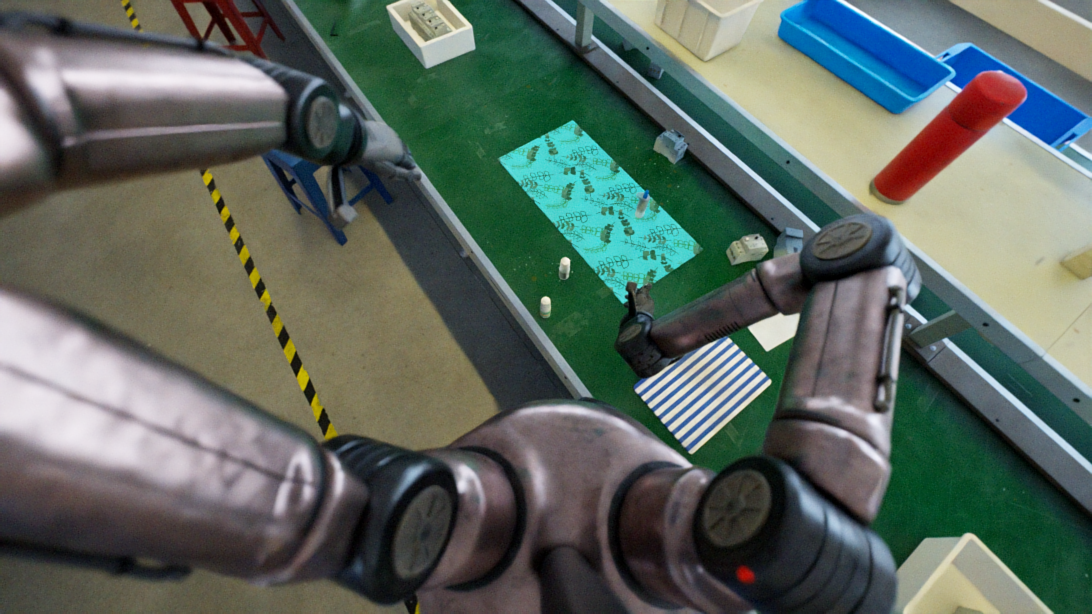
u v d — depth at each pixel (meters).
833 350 0.394
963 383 0.947
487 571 0.445
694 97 1.344
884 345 0.383
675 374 0.961
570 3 1.548
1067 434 0.912
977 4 0.610
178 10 2.176
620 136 1.271
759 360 0.980
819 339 0.413
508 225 1.134
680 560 0.379
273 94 0.306
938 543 0.784
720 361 0.975
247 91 0.284
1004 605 0.756
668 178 1.205
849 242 0.455
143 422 0.186
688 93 1.351
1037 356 0.629
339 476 0.274
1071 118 1.141
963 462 0.888
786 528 0.294
